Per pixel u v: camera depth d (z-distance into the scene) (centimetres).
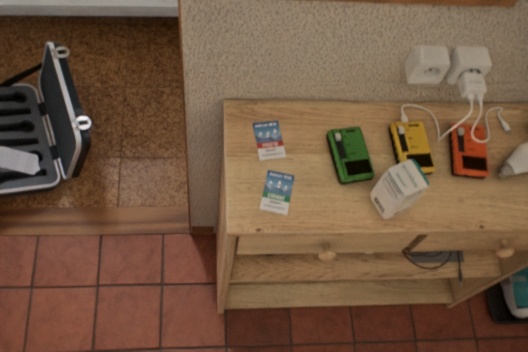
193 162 145.1
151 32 228.1
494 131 121.1
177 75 220.6
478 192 114.5
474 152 115.3
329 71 111.7
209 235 194.5
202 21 96.7
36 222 190.5
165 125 210.9
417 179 101.0
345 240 115.7
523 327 191.6
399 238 116.2
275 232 107.0
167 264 188.9
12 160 188.8
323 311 187.4
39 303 179.7
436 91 120.1
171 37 228.0
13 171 187.9
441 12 97.5
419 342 186.1
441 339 187.7
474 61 105.1
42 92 205.0
